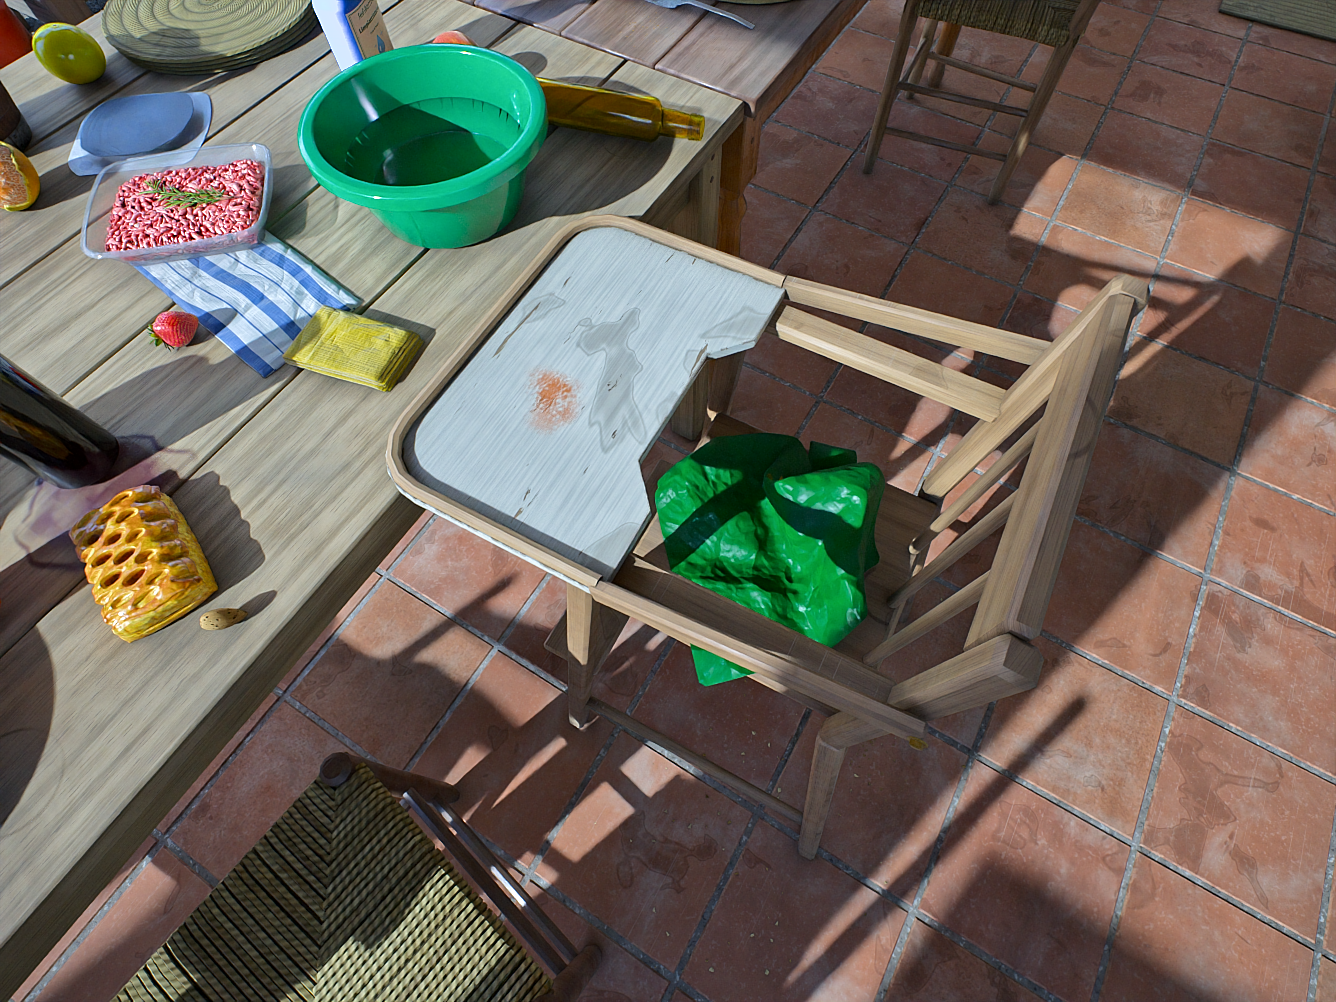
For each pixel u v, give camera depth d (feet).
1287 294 5.637
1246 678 4.214
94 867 1.688
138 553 1.849
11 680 1.819
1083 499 4.789
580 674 3.010
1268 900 3.676
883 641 2.482
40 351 2.332
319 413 2.203
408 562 4.620
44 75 3.054
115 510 1.935
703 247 2.411
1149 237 5.951
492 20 3.219
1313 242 5.903
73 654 1.850
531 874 3.773
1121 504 4.769
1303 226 5.993
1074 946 3.590
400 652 4.340
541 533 1.949
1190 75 7.007
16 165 2.531
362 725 4.137
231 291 2.437
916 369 2.252
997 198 6.076
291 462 2.120
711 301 2.342
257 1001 2.312
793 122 6.716
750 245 5.954
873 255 5.882
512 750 4.063
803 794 3.938
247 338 2.337
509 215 2.529
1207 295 5.640
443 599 4.499
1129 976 3.527
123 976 3.569
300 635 2.172
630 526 1.956
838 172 6.379
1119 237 5.954
